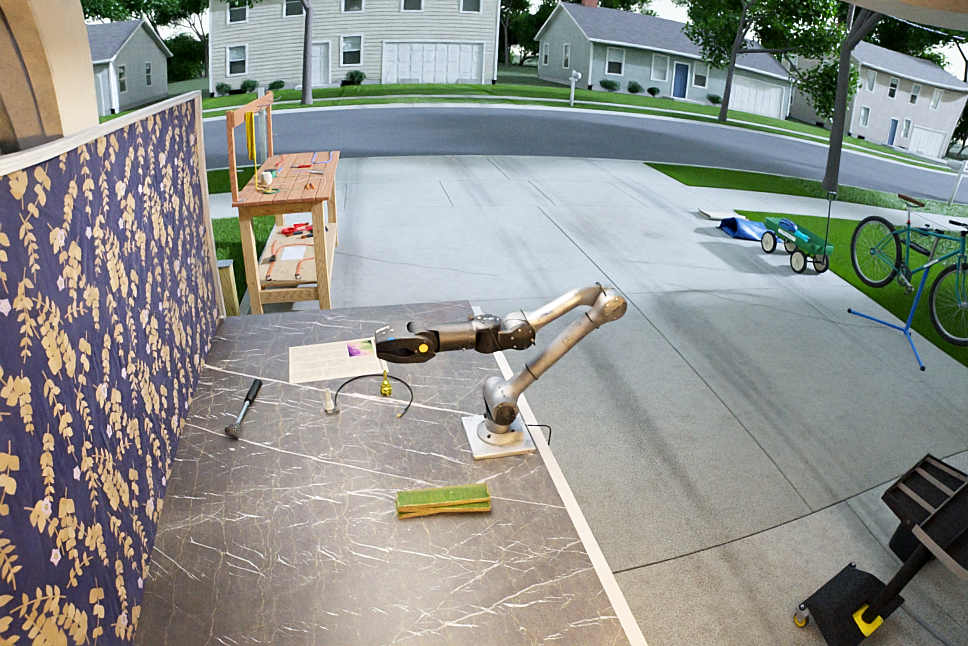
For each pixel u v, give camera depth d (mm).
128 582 789
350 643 839
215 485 1147
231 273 3144
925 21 1126
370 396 1506
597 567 1029
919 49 38516
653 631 1747
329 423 1390
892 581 1454
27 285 597
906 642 1557
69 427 691
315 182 3644
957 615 1650
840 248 6059
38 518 564
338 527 1085
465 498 1146
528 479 1251
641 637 873
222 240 5083
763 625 1711
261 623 846
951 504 1303
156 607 821
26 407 574
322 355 1676
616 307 1228
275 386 1515
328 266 3960
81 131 750
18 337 569
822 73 18115
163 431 1152
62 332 698
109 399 866
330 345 1731
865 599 1612
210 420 1352
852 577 1722
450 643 859
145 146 1078
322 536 1058
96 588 672
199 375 1521
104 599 688
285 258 4068
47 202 649
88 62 820
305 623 863
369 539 1065
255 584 924
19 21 651
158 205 1199
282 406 1436
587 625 900
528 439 1357
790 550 2045
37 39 666
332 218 4838
